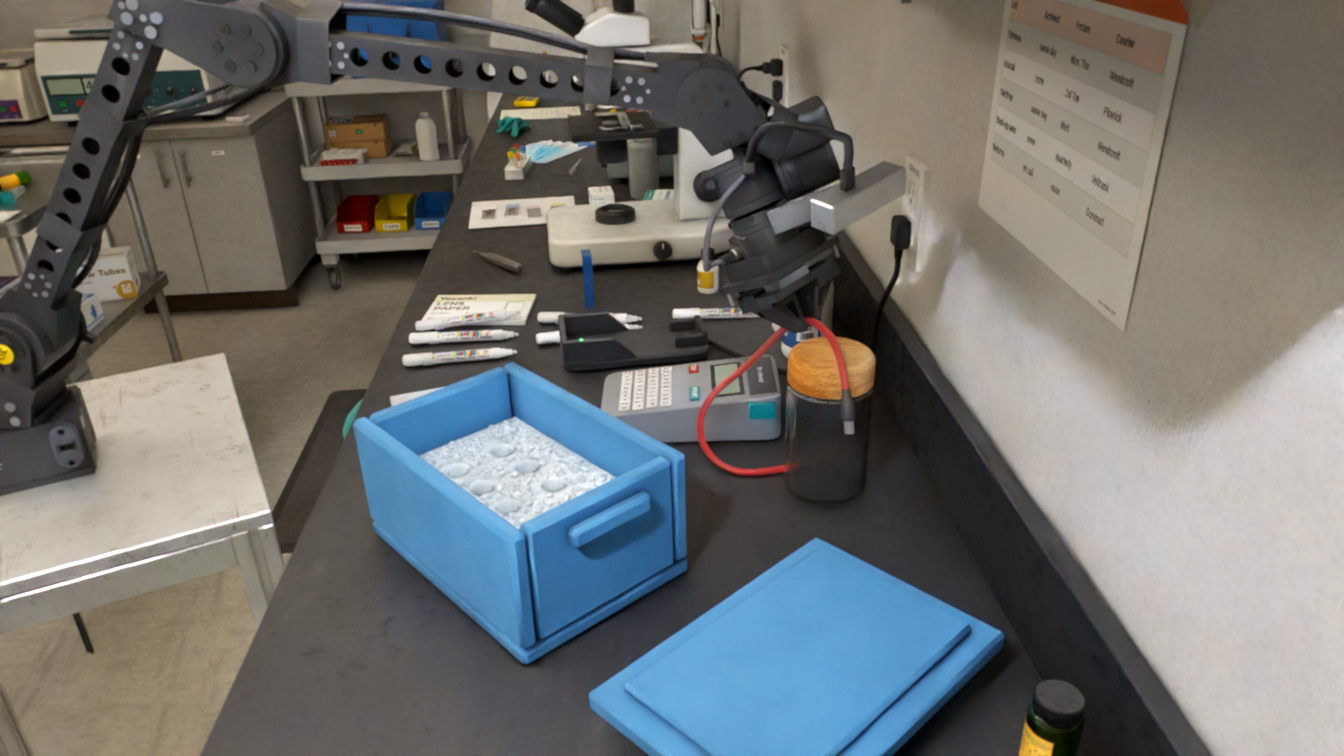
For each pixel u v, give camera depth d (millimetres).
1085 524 730
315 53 841
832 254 1417
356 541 950
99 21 3626
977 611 833
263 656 810
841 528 945
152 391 1201
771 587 782
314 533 964
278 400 3219
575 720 738
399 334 1390
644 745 662
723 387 1012
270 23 818
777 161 884
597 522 773
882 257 1251
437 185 4349
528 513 857
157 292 2647
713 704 672
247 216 3693
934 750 703
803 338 1253
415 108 4195
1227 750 567
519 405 1000
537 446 954
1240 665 551
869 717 659
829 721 656
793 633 733
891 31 1159
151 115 911
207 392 1194
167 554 933
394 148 4166
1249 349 528
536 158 2253
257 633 835
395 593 878
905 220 1093
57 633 2225
